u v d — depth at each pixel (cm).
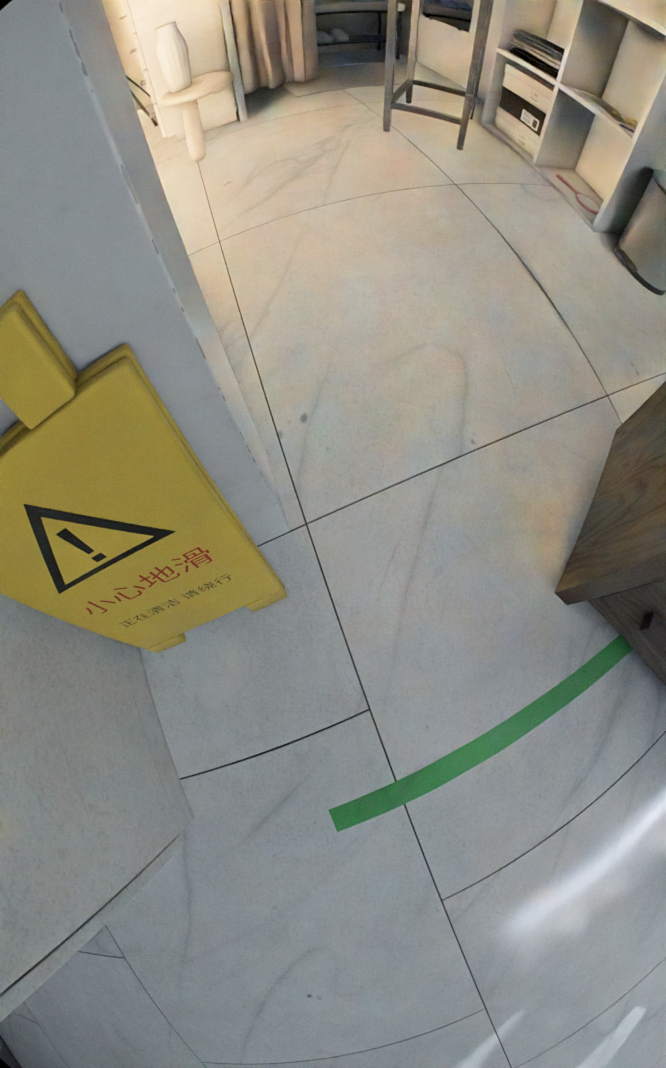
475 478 73.3
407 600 68.4
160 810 50.2
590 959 46.4
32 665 35.1
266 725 63.8
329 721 64.0
